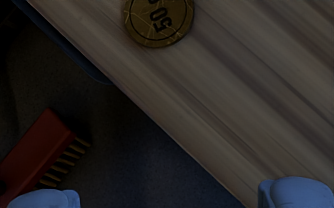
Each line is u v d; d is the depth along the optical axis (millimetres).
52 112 1131
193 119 234
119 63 244
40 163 1116
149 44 239
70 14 251
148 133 1174
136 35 241
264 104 229
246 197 226
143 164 1169
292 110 226
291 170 224
